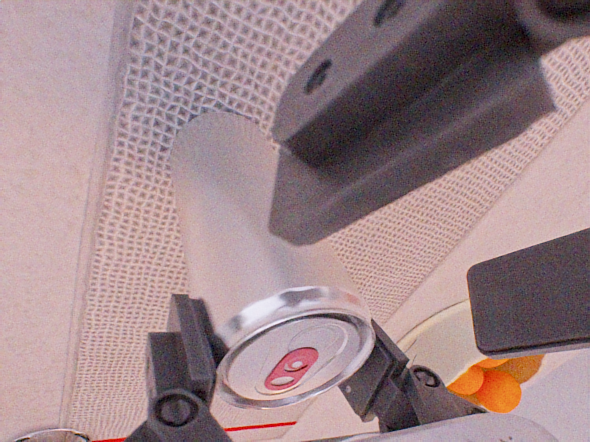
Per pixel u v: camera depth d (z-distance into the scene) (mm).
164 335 104
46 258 216
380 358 120
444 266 360
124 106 169
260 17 161
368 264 314
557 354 719
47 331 258
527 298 99
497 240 357
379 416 123
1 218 191
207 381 85
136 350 299
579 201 353
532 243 382
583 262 92
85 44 151
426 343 424
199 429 75
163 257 239
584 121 276
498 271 108
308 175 55
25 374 282
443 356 405
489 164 273
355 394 132
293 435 574
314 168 54
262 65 175
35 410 318
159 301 267
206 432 75
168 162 195
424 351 422
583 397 1558
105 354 290
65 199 195
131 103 169
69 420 341
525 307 99
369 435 700
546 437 86
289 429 540
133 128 177
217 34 161
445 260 348
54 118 167
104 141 177
